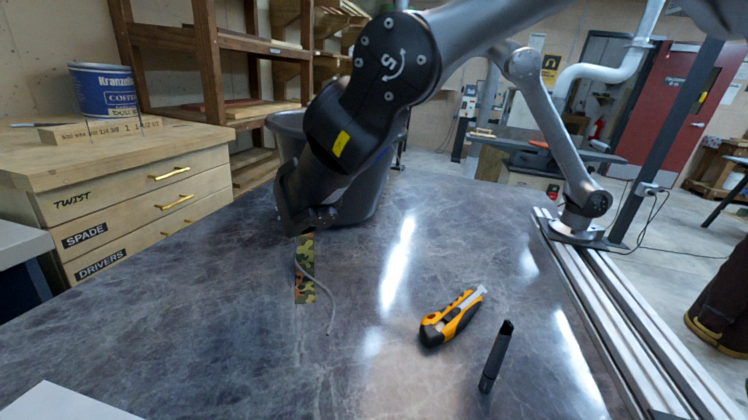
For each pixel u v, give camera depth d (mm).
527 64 598
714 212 3236
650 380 390
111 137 813
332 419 338
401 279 581
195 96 1521
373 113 235
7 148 656
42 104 953
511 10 193
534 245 768
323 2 1882
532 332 492
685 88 2170
